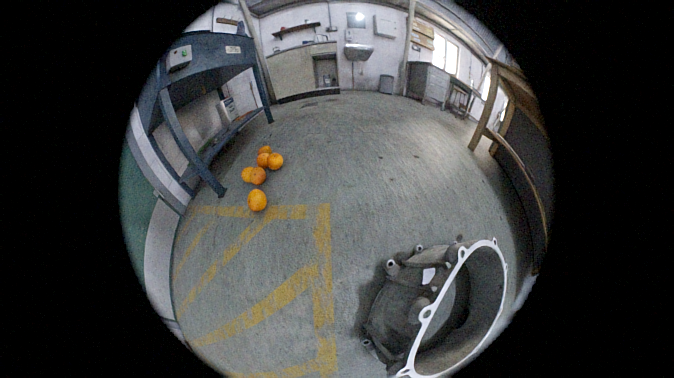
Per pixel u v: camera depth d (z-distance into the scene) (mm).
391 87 1422
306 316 165
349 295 200
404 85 1428
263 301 177
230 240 282
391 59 1125
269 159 417
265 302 176
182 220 311
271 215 342
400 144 527
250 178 381
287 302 186
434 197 333
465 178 368
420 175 398
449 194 331
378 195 361
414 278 145
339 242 286
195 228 293
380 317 128
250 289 193
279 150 563
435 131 658
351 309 176
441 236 250
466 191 325
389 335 73
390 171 418
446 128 736
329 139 576
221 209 362
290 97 1427
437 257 147
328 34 796
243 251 264
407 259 236
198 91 211
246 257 253
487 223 210
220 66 168
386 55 1076
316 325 149
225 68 221
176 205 277
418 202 331
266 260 255
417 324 57
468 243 111
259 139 705
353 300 191
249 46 253
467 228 236
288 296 197
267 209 356
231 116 600
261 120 1053
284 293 201
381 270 231
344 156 484
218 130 684
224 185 454
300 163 479
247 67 410
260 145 640
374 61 1218
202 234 280
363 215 326
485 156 495
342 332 134
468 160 452
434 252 180
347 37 823
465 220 255
